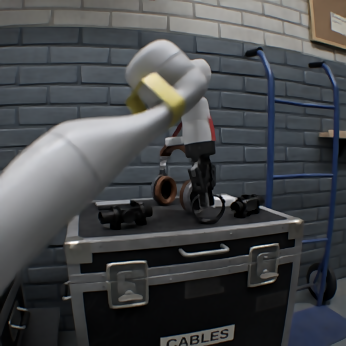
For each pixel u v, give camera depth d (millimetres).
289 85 1304
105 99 1076
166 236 637
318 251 1472
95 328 613
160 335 662
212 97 1200
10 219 251
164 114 371
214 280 686
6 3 918
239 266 701
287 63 1289
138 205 721
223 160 1244
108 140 319
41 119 1016
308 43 1318
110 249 604
